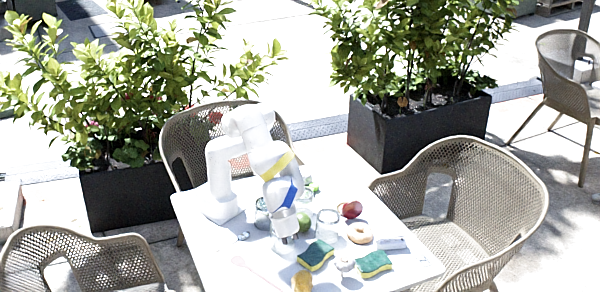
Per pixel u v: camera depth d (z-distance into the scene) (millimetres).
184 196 1859
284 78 4654
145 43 2544
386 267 1414
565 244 2343
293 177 1382
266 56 2773
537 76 4086
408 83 3084
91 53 2493
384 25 2722
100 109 2587
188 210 1779
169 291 1800
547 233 2434
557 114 3576
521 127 3124
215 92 4486
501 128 3477
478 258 1777
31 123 2518
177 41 2587
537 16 5856
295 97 4264
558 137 3278
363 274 1393
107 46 5919
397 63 4777
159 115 2764
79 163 2706
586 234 2386
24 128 4111
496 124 3537
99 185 2713
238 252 1558
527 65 4484
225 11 2505
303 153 3438
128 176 2729
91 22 6957
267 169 1363
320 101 4155
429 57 3073
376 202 1720
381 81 3009
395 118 2980
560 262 2238
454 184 1988
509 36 5254
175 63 2527
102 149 3001
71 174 3385
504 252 1504
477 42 3037
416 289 1735
